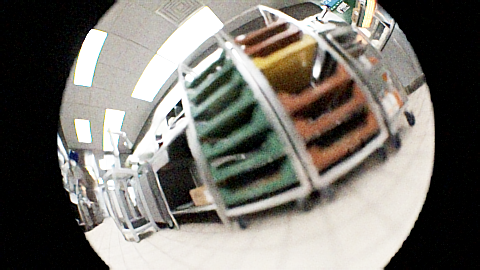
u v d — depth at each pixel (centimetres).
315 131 52.5
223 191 70.7
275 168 102.9
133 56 102.2
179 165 137.1
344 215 31.3
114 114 163.3
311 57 67.6
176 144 104.0
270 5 120.7
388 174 25.5
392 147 35.3
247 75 67.1
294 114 69.6
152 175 111.9
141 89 176.3
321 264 15.4
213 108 85.3
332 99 79.6
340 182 59.9
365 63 39.2
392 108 31.9
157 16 68.2
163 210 99.8
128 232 51.5
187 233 80.1
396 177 18.4
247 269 26.4
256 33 66.9
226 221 71.7
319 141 111.6
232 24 150.7
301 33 58.0
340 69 45.9
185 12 88.5
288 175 56.8
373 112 38.4
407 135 22.5
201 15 108.9
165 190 118.2
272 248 36.4
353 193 39.8
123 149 296.0
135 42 82.5
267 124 62.7
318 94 51.9
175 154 106.6
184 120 134.8
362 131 42.0
